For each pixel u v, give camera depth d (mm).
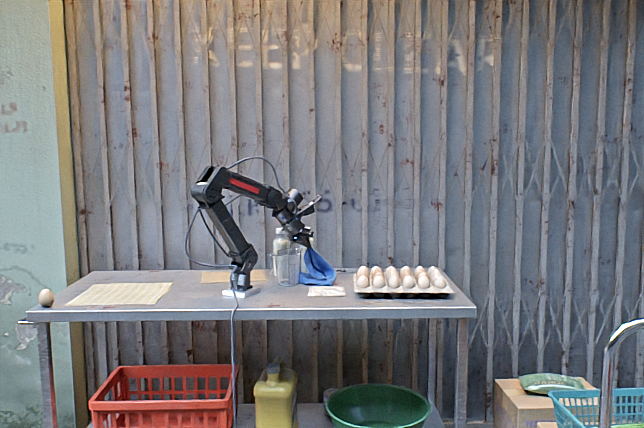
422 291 1912
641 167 2494
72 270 2484
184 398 2318
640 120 2470
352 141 2487
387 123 2477
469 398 2623
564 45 2435
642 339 2561
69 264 2455
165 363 2585
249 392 2625
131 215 2506
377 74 2453
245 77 2457
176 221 2532
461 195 2513
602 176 2500
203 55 2424
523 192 2510
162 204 2524
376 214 2524
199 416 2321
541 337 2562
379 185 2509
